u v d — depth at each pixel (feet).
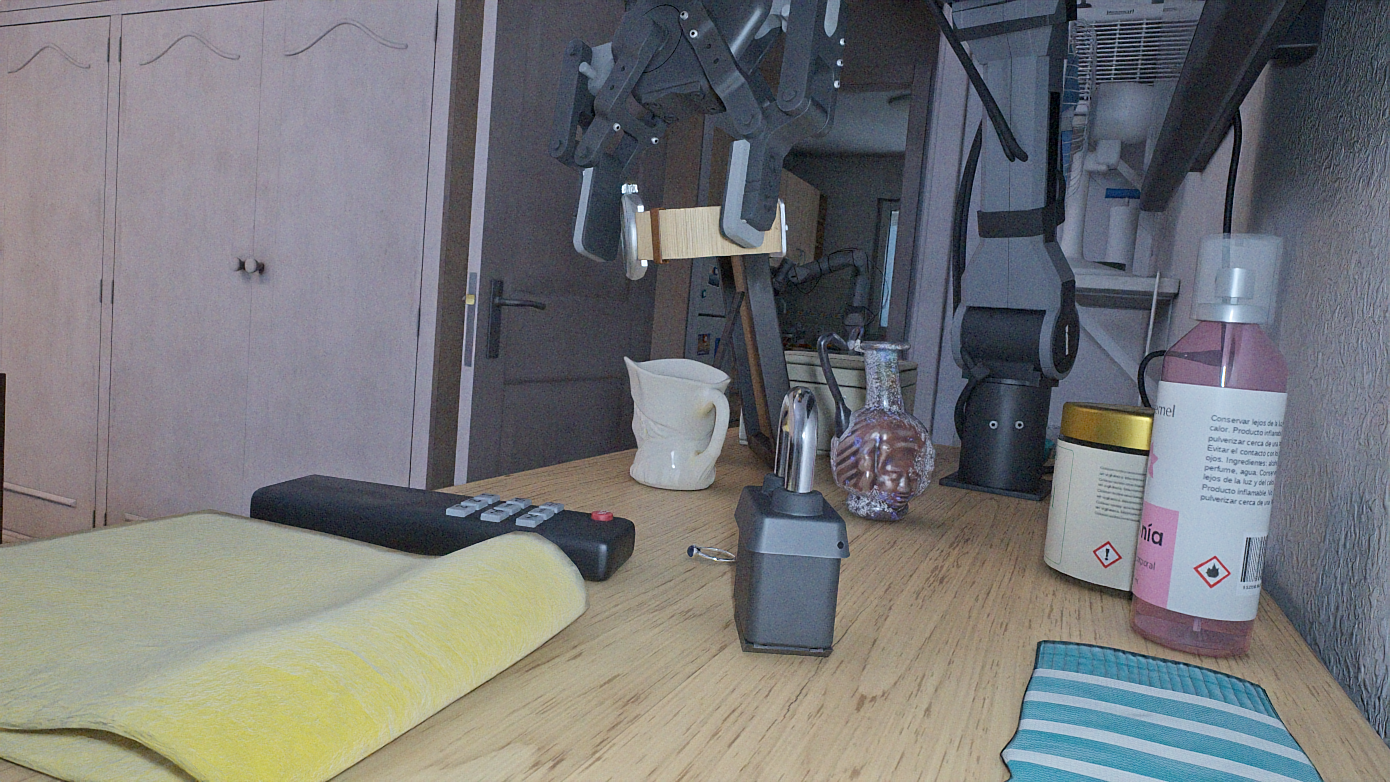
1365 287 1.392
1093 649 1.049
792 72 1.075
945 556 1.521
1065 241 4.997
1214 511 1.092
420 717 0.717
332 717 0.652
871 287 22.938
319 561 1.007
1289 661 1.124
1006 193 2.165
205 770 0.582
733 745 0.772
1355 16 1.648
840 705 0.874
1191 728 0.855
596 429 8.165
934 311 7.719
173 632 0.807
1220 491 1.088
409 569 0.957
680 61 1.198
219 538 1.067
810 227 21.986
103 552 0.976
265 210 8.271
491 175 6.341
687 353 13.162
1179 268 4.454
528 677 0.877
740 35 1.150
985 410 2.241
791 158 23.352
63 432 9.662
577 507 1.657
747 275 2.117
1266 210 2.302
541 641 0.891
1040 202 2.129
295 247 8.132
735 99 1.120
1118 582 1.343
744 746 0.772
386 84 7.618
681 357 13.080
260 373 8.380
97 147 9.239
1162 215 6.129
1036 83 2.066
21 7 9.679
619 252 8.194
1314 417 1.598
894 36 11.676
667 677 0.906
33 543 0.986
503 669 0.845
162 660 0.703
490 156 6.307
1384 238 1.328
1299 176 1.960
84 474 9.539
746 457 2.469
